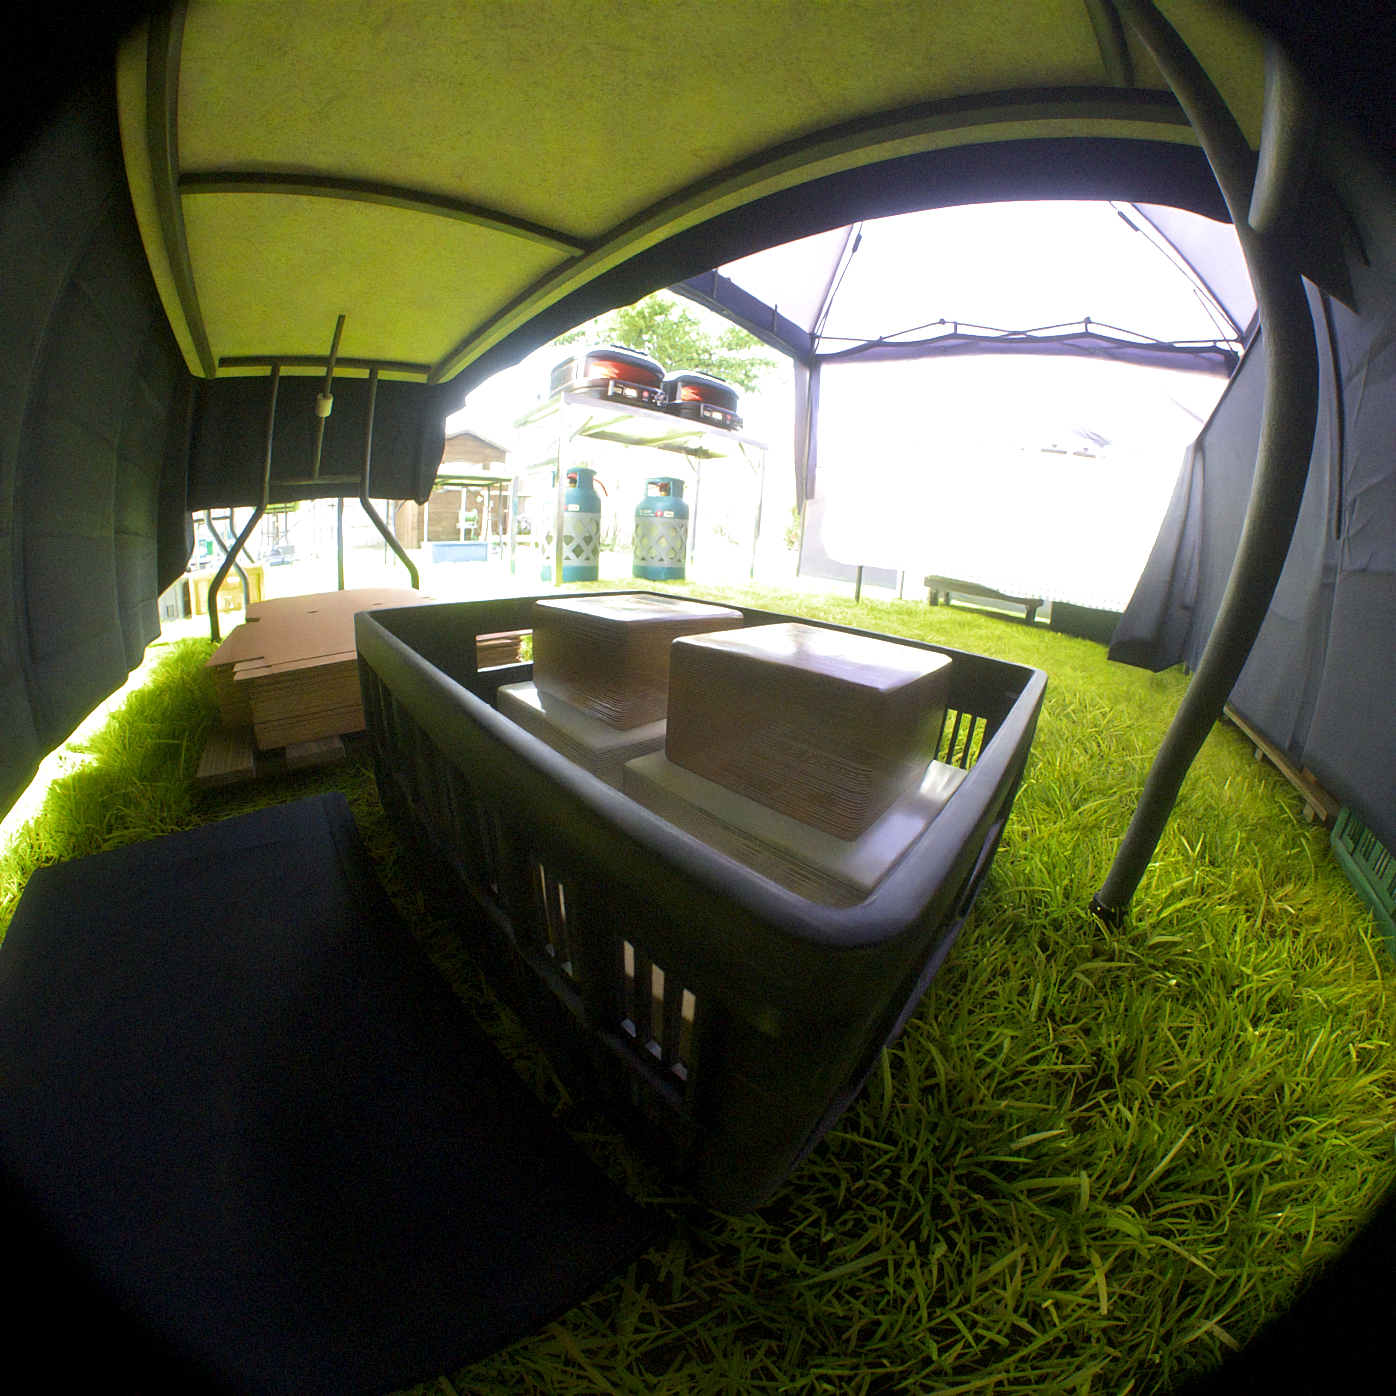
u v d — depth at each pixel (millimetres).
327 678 389
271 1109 89
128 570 496
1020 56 102
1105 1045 147
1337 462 151
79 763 267
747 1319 65
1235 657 137
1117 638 1060
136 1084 57
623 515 6907
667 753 281
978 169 269
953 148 270
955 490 1699
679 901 81
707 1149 98
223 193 185
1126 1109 106
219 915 168
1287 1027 97
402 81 155
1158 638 979
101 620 372
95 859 151
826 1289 72
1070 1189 81
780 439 4932
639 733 326
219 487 833
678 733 271
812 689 209
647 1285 78
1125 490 1246
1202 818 347
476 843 181
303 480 856
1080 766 483
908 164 312
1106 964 192
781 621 400
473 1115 122
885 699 191
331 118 165
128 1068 60
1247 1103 70
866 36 138
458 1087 132
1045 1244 61
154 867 175
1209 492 704
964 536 1713
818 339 2901
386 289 574
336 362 811
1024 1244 64
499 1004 201
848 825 207
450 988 185
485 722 135
